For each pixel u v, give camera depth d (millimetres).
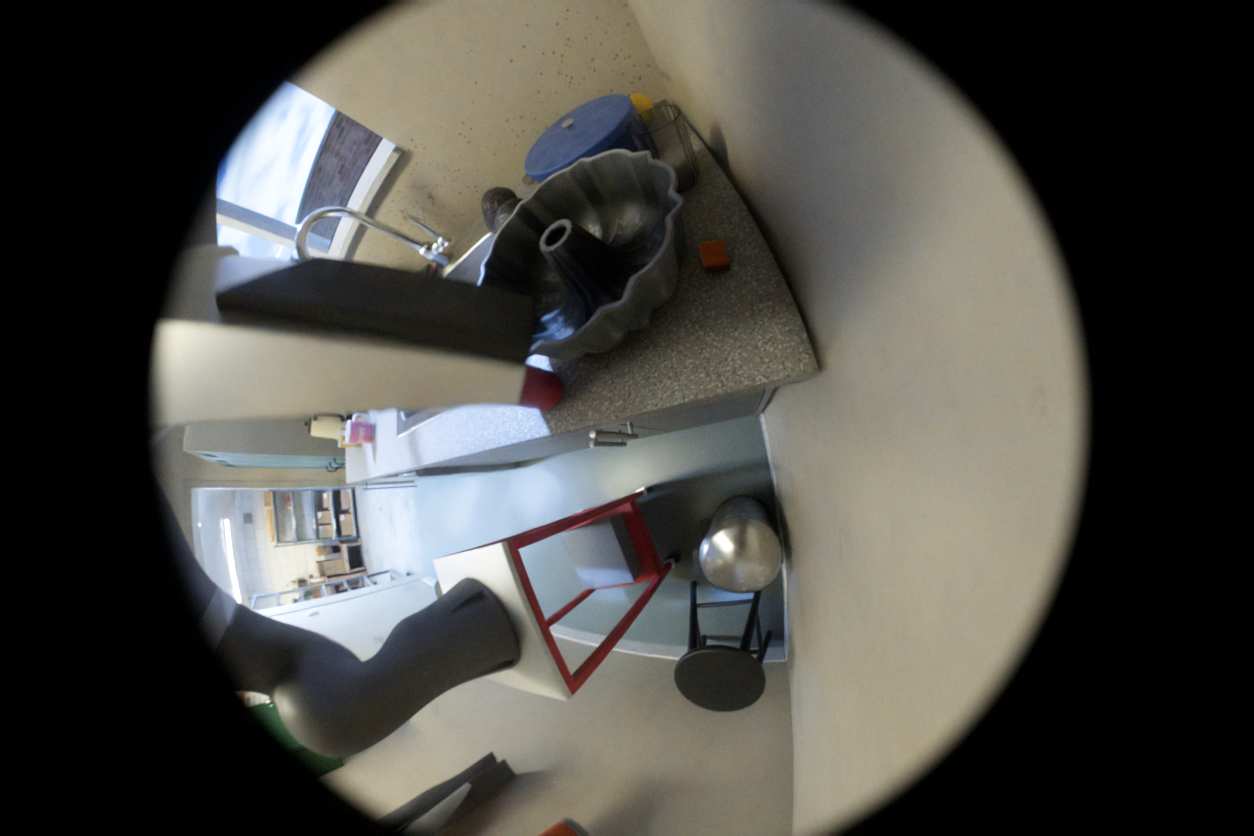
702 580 1031
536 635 401
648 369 277
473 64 191
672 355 266
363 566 3574
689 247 267
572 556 973
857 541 177
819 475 295
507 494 1616
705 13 66
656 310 279
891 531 118
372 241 466
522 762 424
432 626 341
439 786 244
